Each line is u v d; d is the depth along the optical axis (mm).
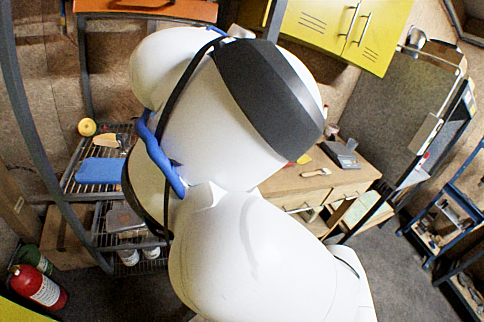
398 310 1108
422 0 880
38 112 660
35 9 409
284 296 92
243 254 90
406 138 940
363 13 621
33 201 919
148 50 149
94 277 939
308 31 626
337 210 1278
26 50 482
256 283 87
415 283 1333
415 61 812
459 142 1480
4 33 180
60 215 908
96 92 742
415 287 1296
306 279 101
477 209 1166
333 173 869
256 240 95
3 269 608
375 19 652
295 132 110
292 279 96
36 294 537
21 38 443
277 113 102
